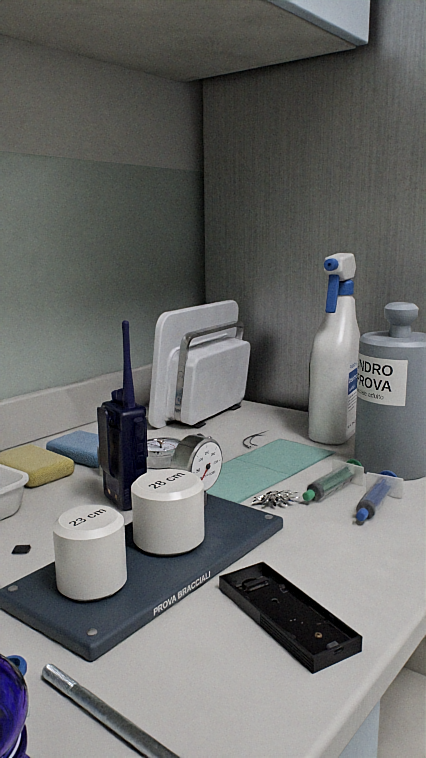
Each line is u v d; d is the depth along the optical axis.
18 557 0.594
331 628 0.470
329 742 0.382
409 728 0.892
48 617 0.478
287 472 0.791
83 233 0.969
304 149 0.998
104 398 1.023
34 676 0.435
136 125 1.026
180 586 0.519
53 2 0.705
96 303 1.009
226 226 1.117
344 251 0.988
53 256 0.931
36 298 0.917
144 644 0.467
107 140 0.983
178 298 1.165
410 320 0.751
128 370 0.665
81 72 0.927
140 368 1.082
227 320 1.082
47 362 0.947
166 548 0.559
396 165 0.914
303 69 0.974
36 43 0.857
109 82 0.971
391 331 0.765
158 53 0.912
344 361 0.864
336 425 0.882
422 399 0.743
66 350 0.973
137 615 0.481
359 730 0.493
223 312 1.062
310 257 1.027
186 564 0.552
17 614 0.496
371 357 0.750
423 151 0.887
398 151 0.908
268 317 1.099
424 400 0.745
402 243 0.929
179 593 0.517
